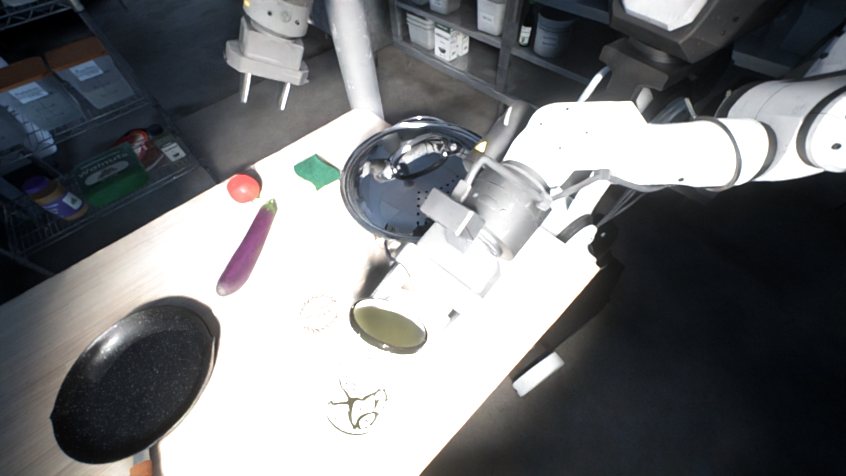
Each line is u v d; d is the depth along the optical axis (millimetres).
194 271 641
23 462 474
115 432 483
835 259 1472
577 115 320
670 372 1252
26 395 526
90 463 438
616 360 1287
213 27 3228
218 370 531
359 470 445
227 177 2006
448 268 325
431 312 565
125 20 3452
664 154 335
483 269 315
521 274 596
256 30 476
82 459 443
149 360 540
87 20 1207
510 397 1236
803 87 320
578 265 599
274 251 656
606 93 629
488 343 530
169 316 569
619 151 309
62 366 550
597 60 1647
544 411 1203
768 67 1072
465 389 494
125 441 473
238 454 464
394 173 461
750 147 325
